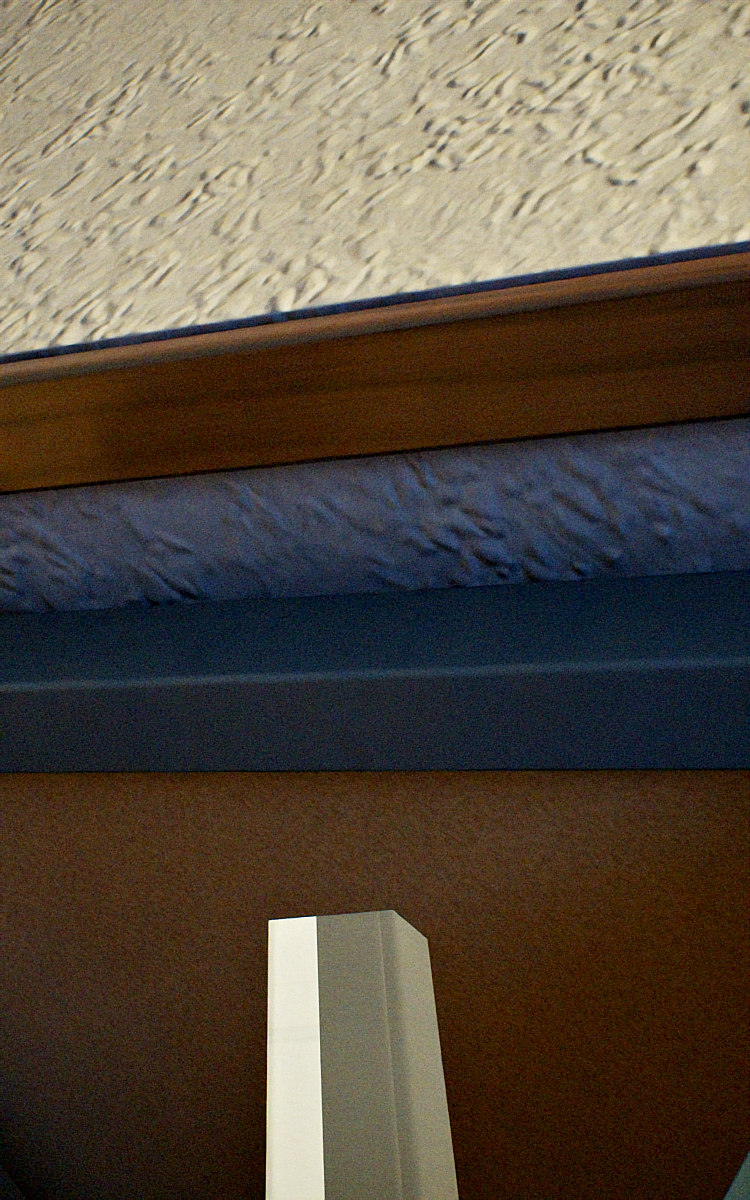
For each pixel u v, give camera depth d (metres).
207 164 0.738
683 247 0.565
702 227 0.568
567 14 0.698
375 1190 0.148
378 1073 0.161
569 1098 0.737
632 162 0.609
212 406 0.657
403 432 0.629
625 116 0.631
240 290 0.659
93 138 0.801
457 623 0.631
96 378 0.672
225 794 0.725
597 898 0.672
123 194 0.752
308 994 0.172
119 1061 0.853
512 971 0.711
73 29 0.899
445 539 0.662
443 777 0.671
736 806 0.622
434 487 0.651
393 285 0.619
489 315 0.591
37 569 0.756
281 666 0.654
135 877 0.776
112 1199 0.921
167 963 0.798
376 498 0.664
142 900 0.782
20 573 0.762
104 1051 0.854
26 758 0.732
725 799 0.622
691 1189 0.737
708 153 0.594
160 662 0.684
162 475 0.685
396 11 0.762
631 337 0.573
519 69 0.684
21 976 0.849
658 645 0.585
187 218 0.714
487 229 0.618
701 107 0.615
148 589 0.736
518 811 0.665
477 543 0.657
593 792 0.645
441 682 0.621
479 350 0.599
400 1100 0.158
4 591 0.772
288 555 0.696
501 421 0.610
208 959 0.785
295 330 0.628
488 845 0.680
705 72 0.629
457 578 0.669
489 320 0.591
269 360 0.636
